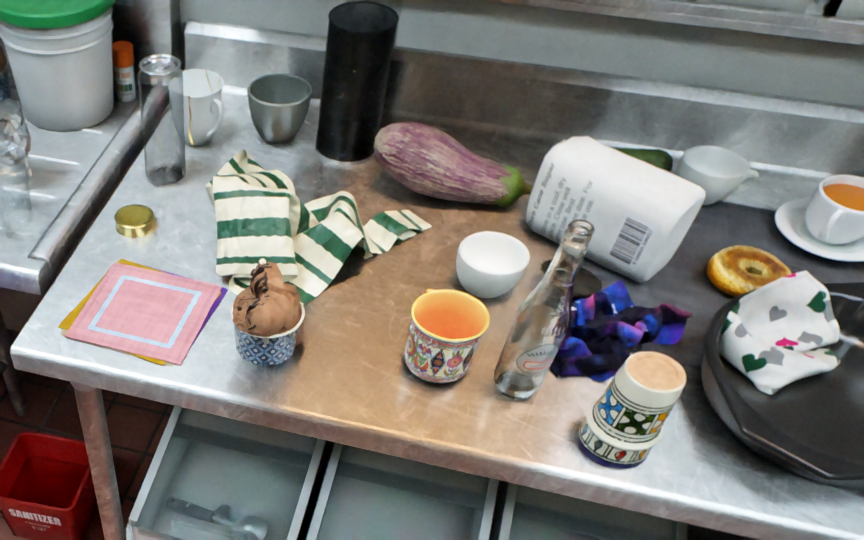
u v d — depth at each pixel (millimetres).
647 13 1135
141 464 2094
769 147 1237
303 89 1305
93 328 1071
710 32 1171
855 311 1007
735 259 1087
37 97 1324
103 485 1349
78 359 1044
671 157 1217
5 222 1222
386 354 1038
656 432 885
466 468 963
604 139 1302
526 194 1195
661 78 1236
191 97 1245
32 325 1083
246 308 994
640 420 863
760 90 1208
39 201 1252
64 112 1338
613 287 1065
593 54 1239
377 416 976
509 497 1394
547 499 1402
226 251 1099
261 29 1352
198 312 1085
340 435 987
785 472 915
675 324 1023
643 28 1193
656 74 1234
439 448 952
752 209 1202
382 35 1134
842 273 1113
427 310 996
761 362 968
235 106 1403
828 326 1012
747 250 1102
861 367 997
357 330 1066
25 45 1252
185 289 1114
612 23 1200
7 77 1408
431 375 984
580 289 1064
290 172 1282
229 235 1094
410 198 1236
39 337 1069
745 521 890
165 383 1019
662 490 904
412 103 1352
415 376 1015
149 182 1273
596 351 1004
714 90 1211
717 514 895
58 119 1349
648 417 858
